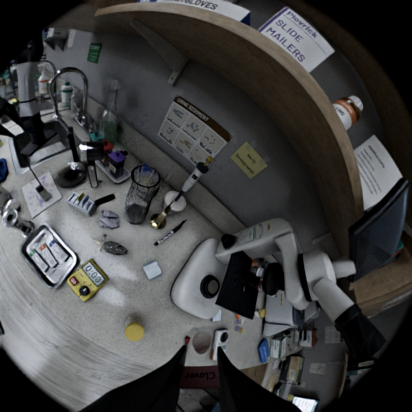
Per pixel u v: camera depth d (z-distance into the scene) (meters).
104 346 0.119
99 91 0.297
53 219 0.187
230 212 0.479
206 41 0.063
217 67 0.142
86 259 0.212
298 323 0.285
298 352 0.452
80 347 0.281
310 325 0.607
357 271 0.062
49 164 0.212
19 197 0.115
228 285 0.201
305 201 0.311
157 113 0.328
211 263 0.365
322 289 0.074
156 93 0.275
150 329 0.209
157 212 0.420
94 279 0.191
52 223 0.181
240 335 0.319
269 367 0.355
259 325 0.393
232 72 0.127
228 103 0.240
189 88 0.240
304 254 0.136
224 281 0.208
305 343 0.407
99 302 0.180
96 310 0.164
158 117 0.338
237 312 0.176
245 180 0.378
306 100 0.058
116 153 0.298
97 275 0.201
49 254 0.145
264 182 0.350
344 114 0.050
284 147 0.252
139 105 0.321
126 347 0.146
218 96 0.235
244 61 0.073
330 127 0.055
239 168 0.361
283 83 0.064
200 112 0.284
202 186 0.451
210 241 0.419
